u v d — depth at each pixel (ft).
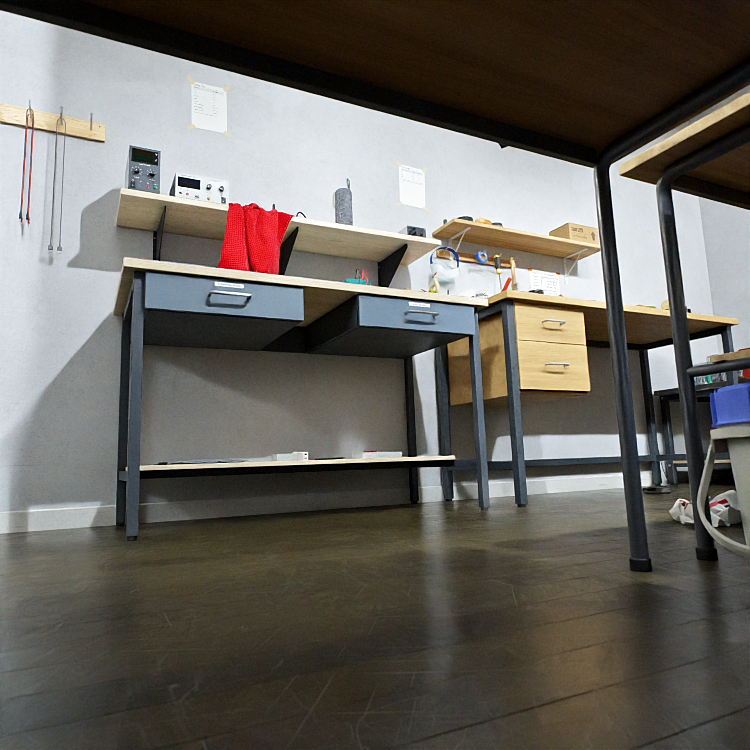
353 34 2.464
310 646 2.027
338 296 6.722
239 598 2.805
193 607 2.657
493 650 1.917
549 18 2.413
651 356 11.588
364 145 9.276
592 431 10.556
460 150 10.164
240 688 1.666
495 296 7.779
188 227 7.499
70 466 6.753
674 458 10.545
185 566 3.777
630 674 1.667
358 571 3.390
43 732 1.428
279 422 7.955
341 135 9.111
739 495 2.483
